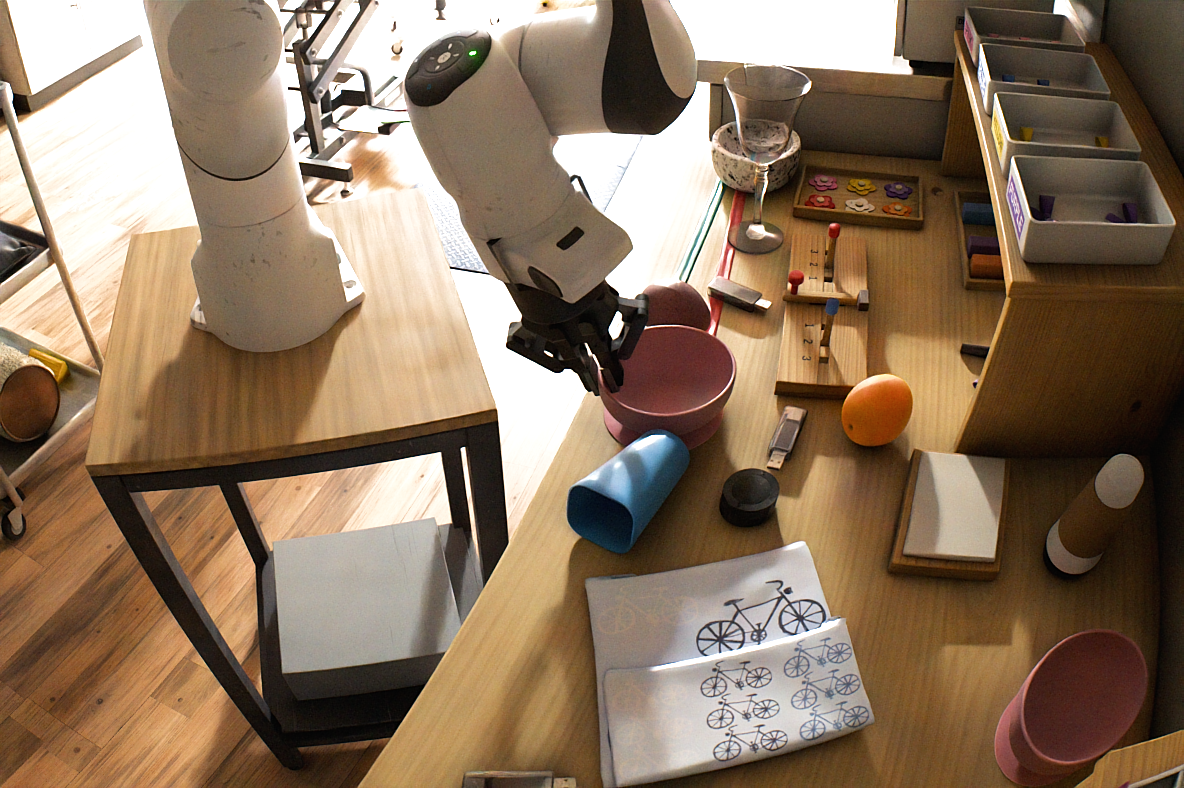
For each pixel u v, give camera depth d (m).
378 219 1.048
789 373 0.716
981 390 0.554
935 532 0.501
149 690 1.153
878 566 0.510
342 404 0.755
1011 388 0.539
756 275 0.893
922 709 0.372
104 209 2.819
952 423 0.622
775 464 0.635
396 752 0.444
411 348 0.820
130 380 0.806
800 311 0.793
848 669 0.417
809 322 0.775
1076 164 0.564
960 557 0.469
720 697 0.434
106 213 2.792
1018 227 0.542
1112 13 0.817
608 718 0.437
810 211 0.966
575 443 0.716
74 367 1.822
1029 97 0.677
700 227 0.997
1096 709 0.277
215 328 0.862
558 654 0.511
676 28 0.609
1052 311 0.502
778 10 1.284
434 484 1.610
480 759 0.432
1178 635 0.275
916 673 0.404
